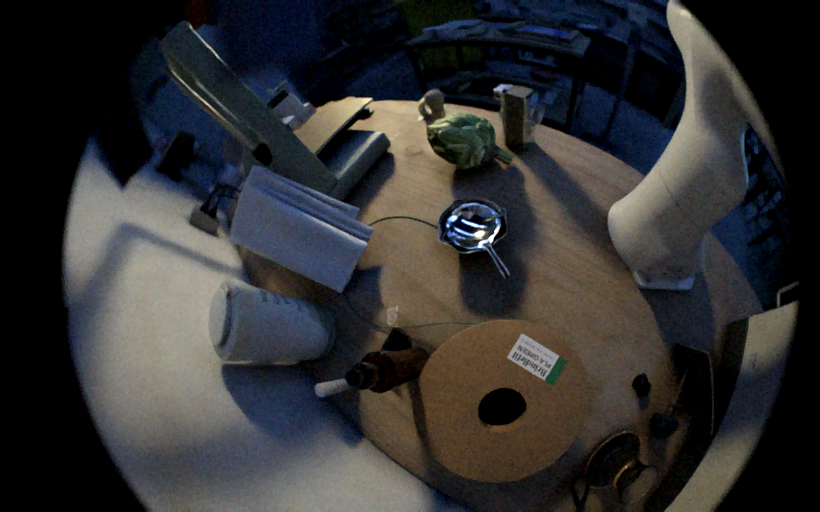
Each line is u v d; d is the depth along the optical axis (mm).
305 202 277
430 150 399
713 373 108
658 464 106
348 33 2913
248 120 169
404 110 481
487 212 286
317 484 139
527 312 268
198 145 894
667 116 876
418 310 311
